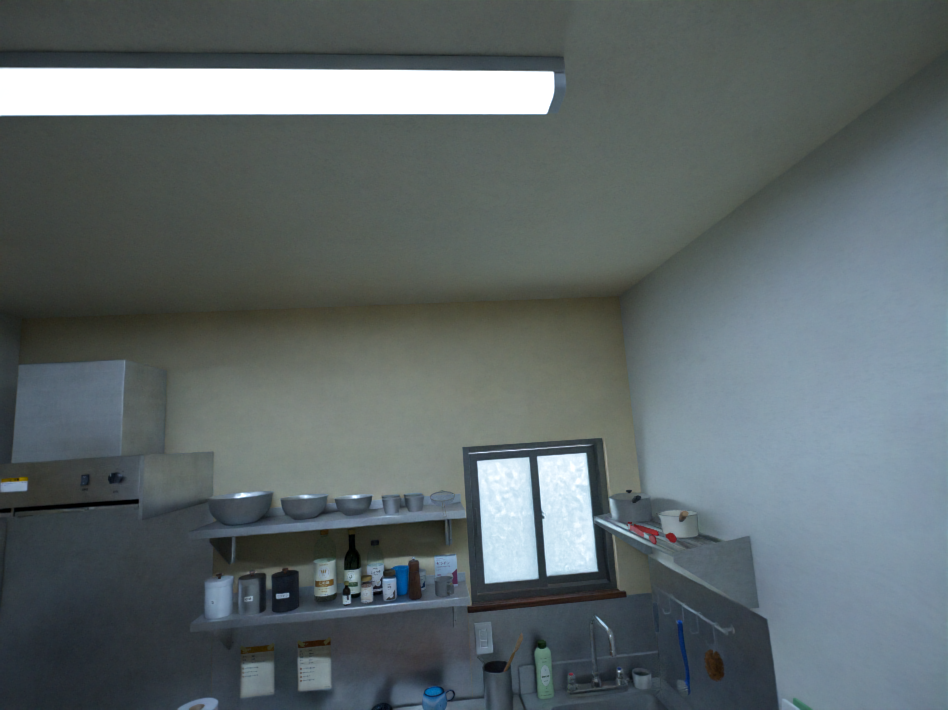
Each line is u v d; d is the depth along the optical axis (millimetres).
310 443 2120
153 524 2012
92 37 725
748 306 1426
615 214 1449
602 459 2253
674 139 1086
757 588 1446
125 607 1956
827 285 1145
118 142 971
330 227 1413
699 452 1722
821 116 1035
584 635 2097
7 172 1045
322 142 1015
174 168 1072
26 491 1518
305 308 2208
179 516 2026
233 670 1956
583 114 979
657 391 2011
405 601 1865
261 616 1799
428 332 2242
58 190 1127
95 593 1954
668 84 908
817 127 1073
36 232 1324
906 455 974
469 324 2265
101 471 1546
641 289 2111
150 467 1596
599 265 1893
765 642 1418
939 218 890
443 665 2028
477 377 2230
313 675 1978
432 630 2046
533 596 2133
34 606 1927
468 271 1865
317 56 781
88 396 1784
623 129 1037
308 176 1139
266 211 1293
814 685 1242
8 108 769
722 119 1024
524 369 2255
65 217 1254
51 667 1900
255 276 1770
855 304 1073
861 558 1088
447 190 1246
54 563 1957
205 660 1952
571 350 2289
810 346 1204
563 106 951
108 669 1917
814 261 1179
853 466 1098
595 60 837
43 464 1534
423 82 794
